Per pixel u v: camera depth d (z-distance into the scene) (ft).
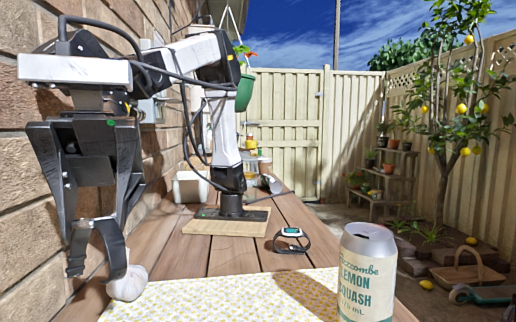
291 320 1.156
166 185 3.441
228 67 1.916
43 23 1.166
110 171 1.053
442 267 5.886
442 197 7.089
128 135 0.911
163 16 3.420
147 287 1.386
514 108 6.322
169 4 3.705
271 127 11.077
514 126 5.928
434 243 6.890
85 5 1.511
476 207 7.328
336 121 11.384
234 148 2.206
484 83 6.984
